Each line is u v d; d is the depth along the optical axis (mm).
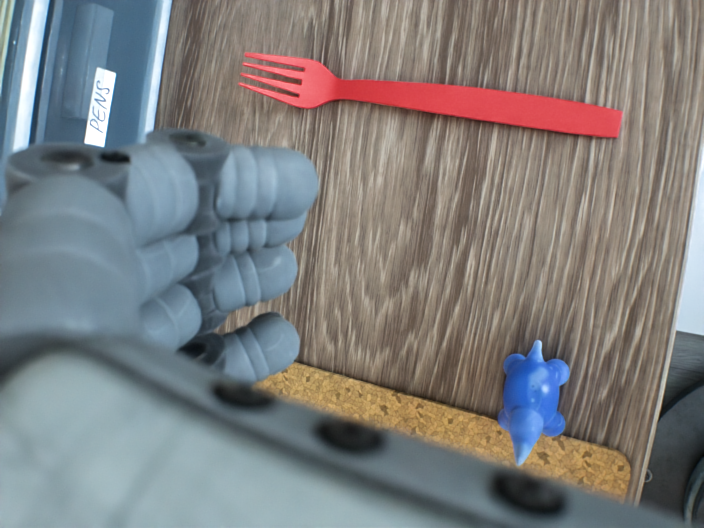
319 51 311
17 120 284
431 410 276
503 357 262
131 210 64
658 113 229
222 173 78
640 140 233
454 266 274
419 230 283
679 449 951
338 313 305
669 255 228
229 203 79
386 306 292
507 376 239
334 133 306
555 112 246
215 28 348
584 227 245
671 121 227
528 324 257
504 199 262
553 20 250
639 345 234
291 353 124
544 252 253
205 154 74
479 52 267
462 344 272
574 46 246
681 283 226
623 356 237
